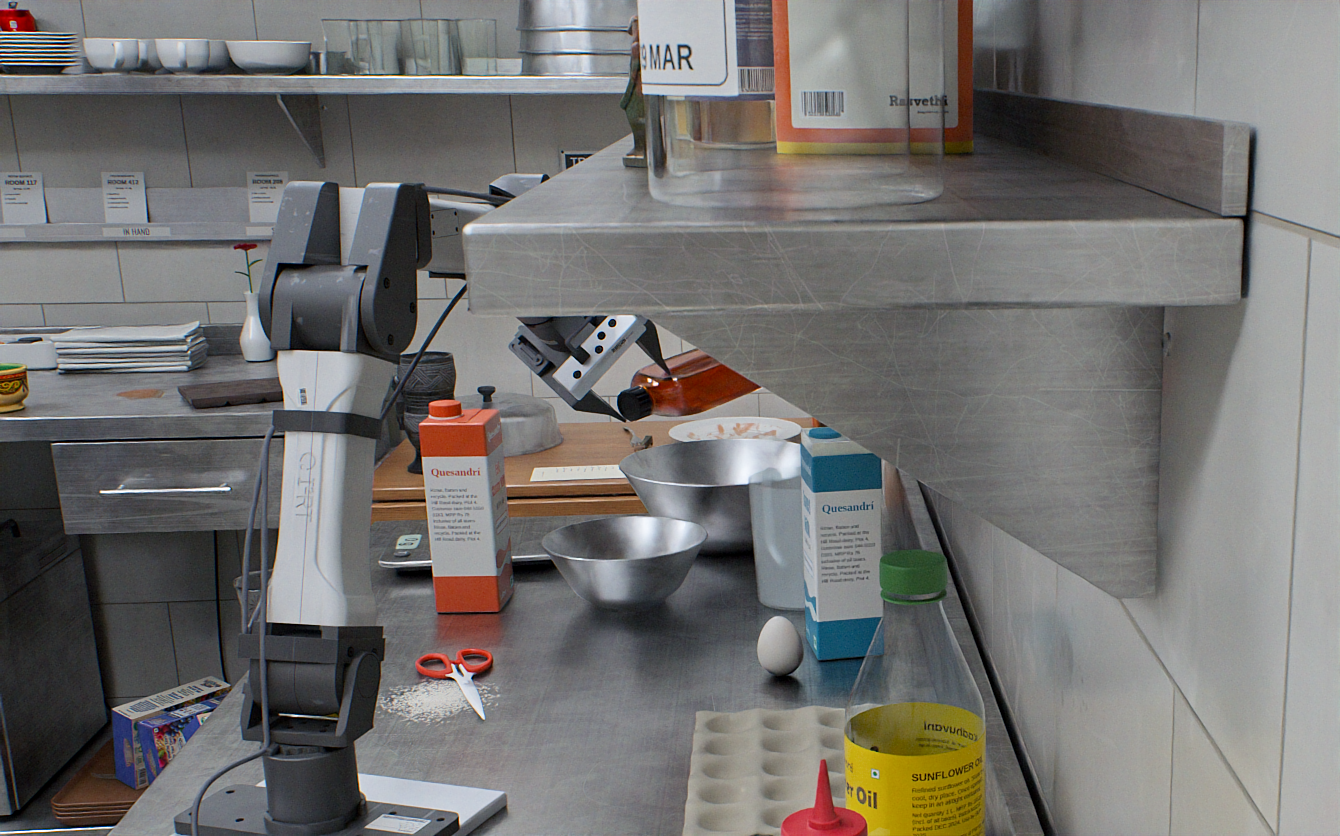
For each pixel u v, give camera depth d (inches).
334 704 47.71
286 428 48.05
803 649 62.69
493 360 134.11
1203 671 26.15
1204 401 25.54
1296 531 21.19
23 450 132.07
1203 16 24.88
